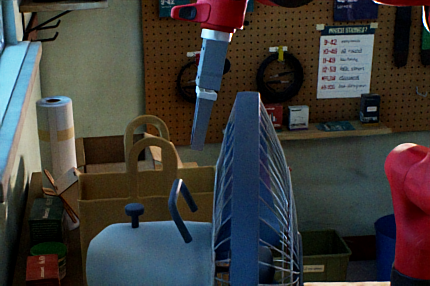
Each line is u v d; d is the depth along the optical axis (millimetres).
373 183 3080
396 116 2967
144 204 1243
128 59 2850
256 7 2792
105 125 2931
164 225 946
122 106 2909
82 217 1243
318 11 2811
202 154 2994
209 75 1356
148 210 1247
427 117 2976
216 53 1348
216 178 880
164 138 1336
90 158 2072
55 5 2187
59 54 2828
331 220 3124
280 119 2853
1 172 1144
